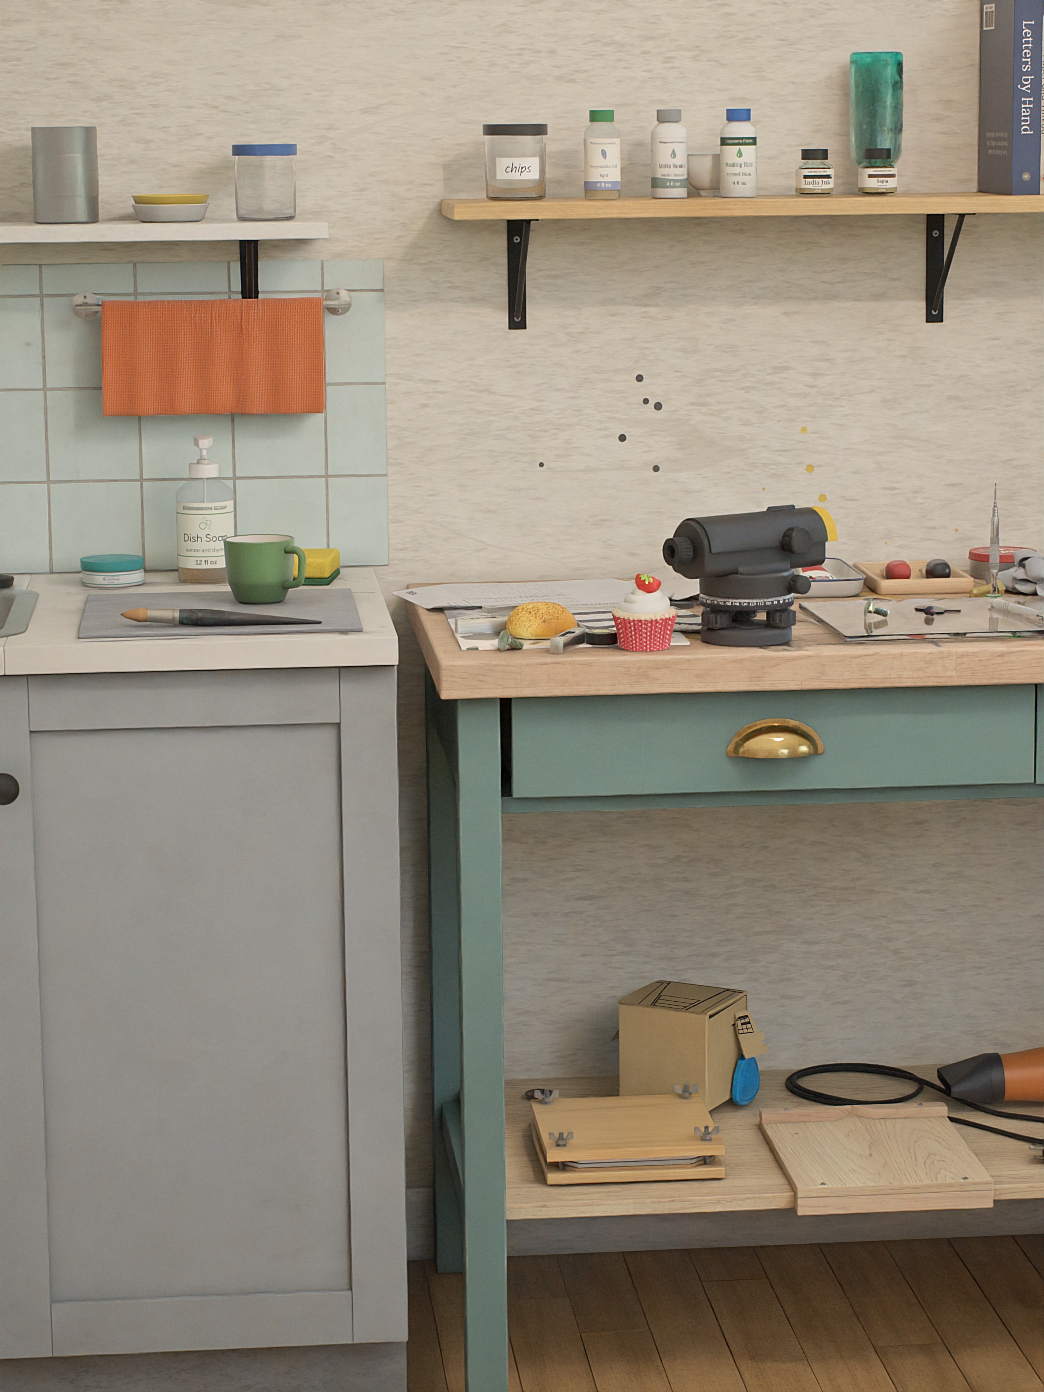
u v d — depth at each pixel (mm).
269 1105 3603
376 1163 3617
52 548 4007
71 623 3617
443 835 4049
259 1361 3716
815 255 4037
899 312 4058
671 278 4025
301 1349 3719
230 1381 3717
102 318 3910
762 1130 3902
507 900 4137
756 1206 3688
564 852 4134
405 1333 3653
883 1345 3889
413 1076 4164
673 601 3818
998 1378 3784
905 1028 4215
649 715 3520
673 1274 4135
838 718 3540
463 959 3546
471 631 3629
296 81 3943
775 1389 3760
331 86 3948
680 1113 3842
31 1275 3602
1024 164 3859
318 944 3578
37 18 3903
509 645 3522
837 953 4189
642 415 4050
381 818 3553
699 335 4040
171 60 3925
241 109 3943
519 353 4023
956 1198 3689
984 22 3975
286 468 4017
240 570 3693
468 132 3972
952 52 4011
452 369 4019
